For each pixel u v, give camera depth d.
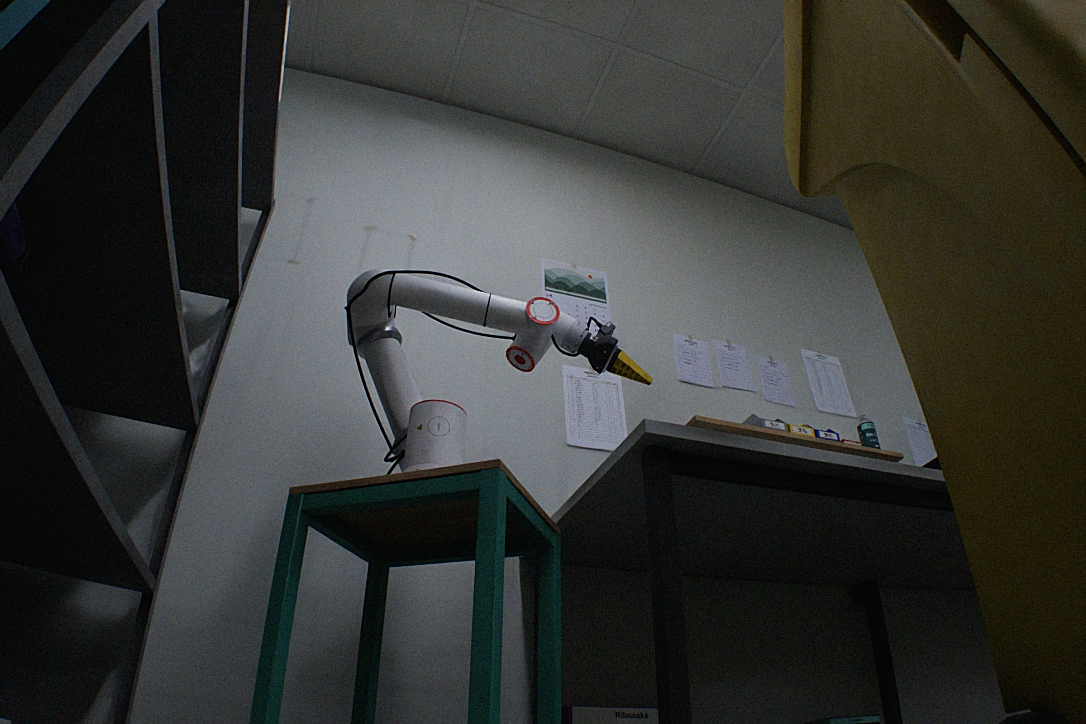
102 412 1.575
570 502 1.505
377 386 1.540
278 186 2.274
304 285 2.076
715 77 2.675
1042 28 0.371
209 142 1.433
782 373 2.535
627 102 2.801
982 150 0.516
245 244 2.091
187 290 1.857
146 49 0.785
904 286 0.826
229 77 1.297
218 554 1.548
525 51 2.615
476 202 2.530
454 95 2.793
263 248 2.105
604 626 1.755
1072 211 0.376
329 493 1.159
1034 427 0.519
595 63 2.651
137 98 0.847
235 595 1.507
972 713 1.919
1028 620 0.538
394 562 1.376
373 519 1.267
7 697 1.193
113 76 0.814
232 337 1.893
